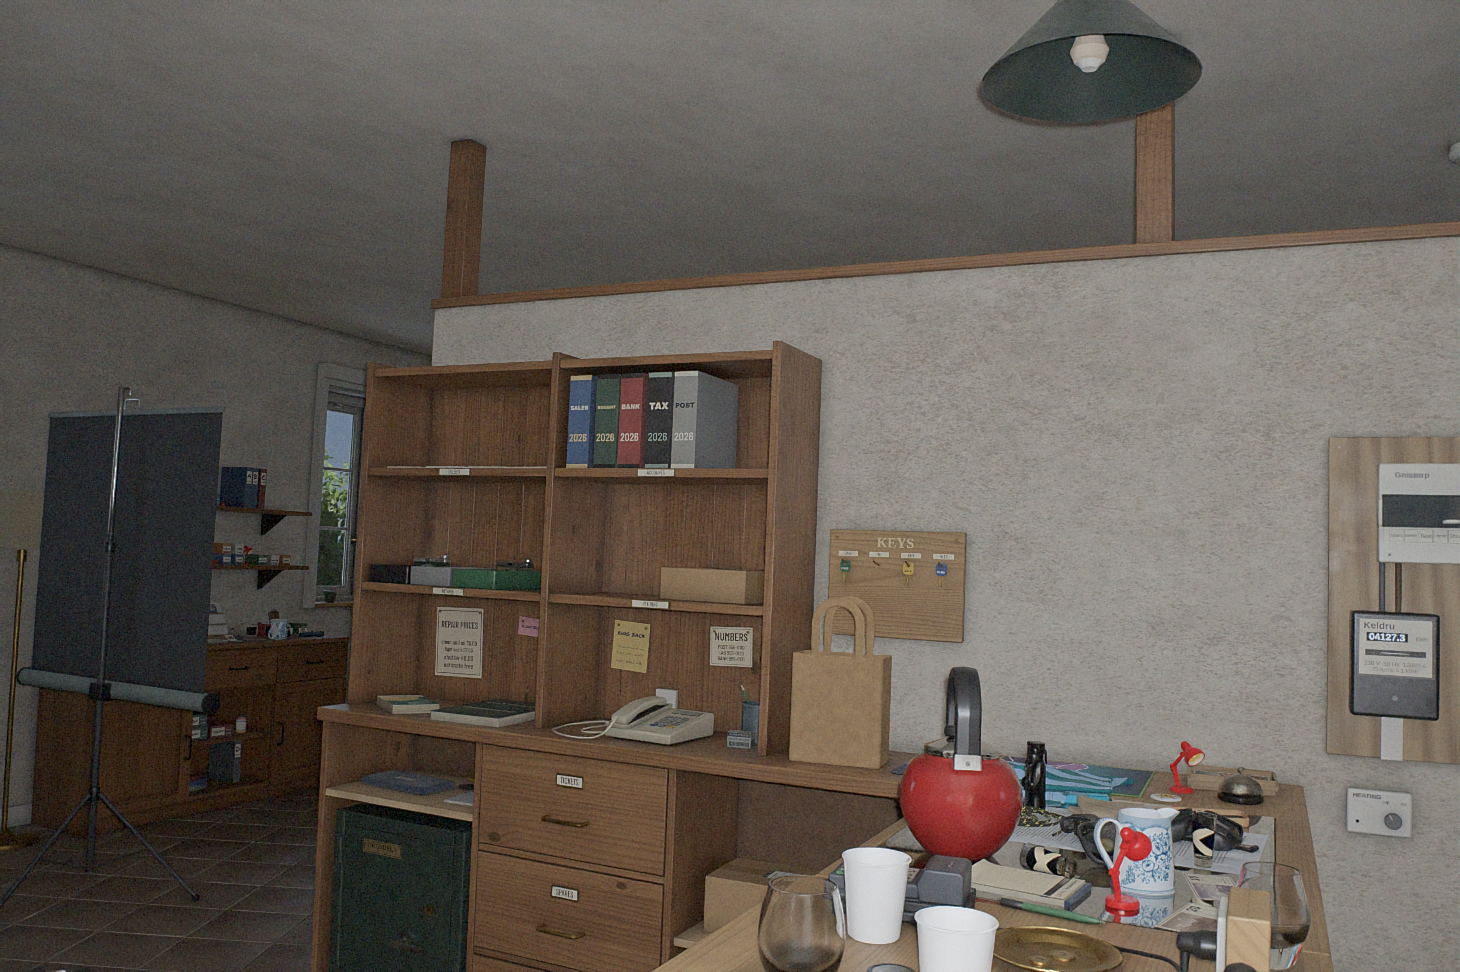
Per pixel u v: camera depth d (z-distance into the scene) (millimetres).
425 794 3003
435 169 3759
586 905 2646
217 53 2891
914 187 3759
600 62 2883
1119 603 2530
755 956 1221
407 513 3315
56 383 5164
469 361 3378
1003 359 2687
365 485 3162
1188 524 2480
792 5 2542
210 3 2614
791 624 2710
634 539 3075
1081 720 2545
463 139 3470
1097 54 1765
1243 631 2414
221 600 6014
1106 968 1178
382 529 3221
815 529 2848
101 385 5372
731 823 2838
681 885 2598
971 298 2732
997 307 2703
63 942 3599
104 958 3486
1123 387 2563
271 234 4633
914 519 2750
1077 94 1923
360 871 2968
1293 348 2414
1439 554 2202
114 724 4957
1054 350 2636
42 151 3679
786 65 2859
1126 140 3258
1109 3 1697
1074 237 4247
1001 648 2635
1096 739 2527
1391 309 2337
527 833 2732
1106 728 2520
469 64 2920
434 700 3272
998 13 2535
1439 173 3381
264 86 3100
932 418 2751
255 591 6221
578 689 3001
